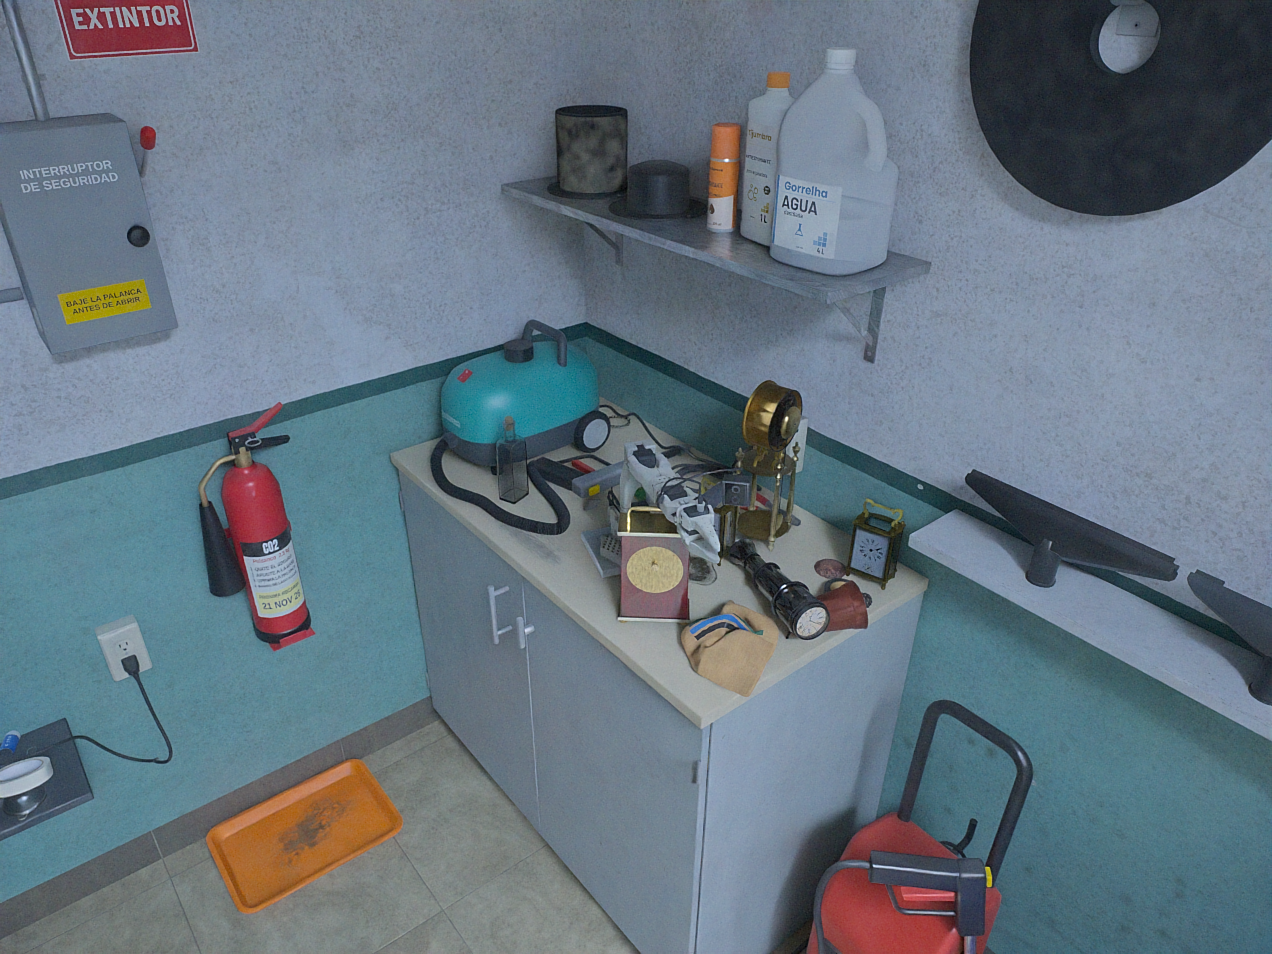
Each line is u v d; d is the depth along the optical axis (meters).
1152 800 1.426
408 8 1.696
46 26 1.370
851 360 1.632
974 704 1.658
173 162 1.554
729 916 1.706
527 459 1.978
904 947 1.464
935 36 1.313
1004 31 1.204
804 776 1.662
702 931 1.658
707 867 1.564
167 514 1.796
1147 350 1.218
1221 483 1.195
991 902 1.471
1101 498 1.337
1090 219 1.223
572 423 1.998
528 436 1.930
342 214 1.776
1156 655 1.225
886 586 1.624
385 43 1.696
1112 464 1.307
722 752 1.434
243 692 2.076
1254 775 1.282
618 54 1.863
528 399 1.900
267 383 1.818
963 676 1.658
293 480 1.940
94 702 1.858
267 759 2.196
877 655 1.648
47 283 1.412
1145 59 1.109
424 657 2.385
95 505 1.702
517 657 1.865
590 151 1.761
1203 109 1.049
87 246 1.426
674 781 1.498
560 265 2.152
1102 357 1.269
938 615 1.659
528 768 2.020
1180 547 1.266
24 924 1.960
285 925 1.975
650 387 2.142
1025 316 1.341
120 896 2.032
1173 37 1.052
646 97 1.838
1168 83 1.070
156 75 1.487
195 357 1.709
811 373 1.719
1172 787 1.391
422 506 2.026
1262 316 1.096
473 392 1.874
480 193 1.945
